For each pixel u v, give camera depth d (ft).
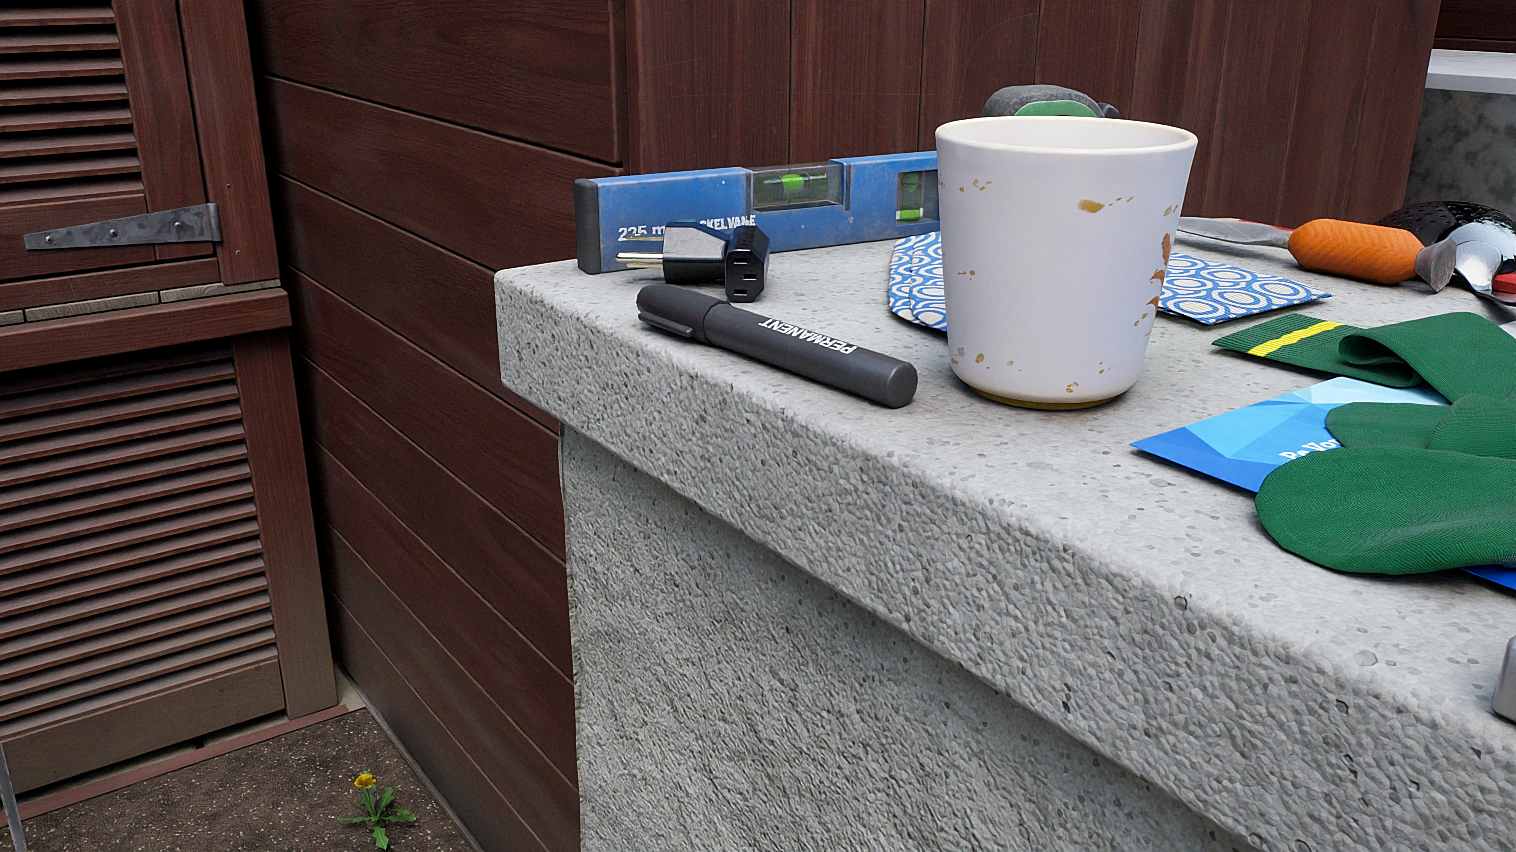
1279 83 3.990
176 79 4.686
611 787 2.173
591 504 1.990
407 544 4.788
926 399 1.388
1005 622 1.152
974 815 1.367
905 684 1.417
